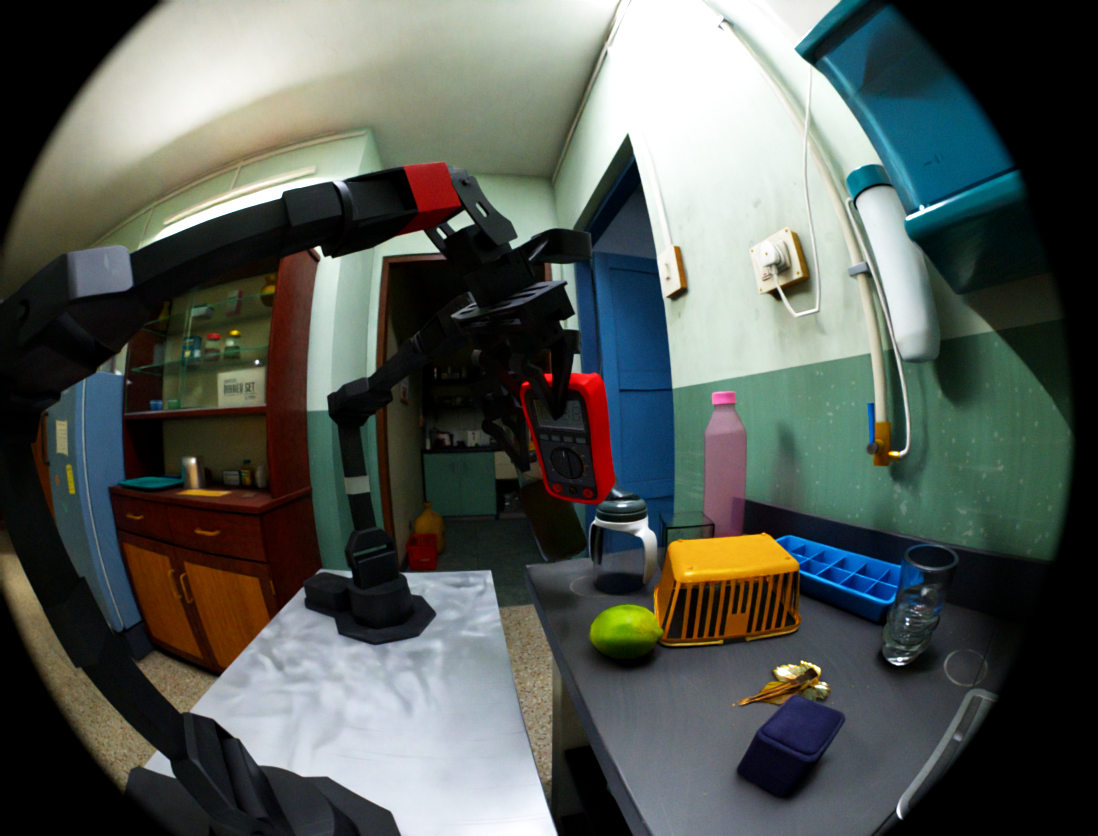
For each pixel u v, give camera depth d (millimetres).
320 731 254
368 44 760
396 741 272
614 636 267
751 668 215
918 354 191
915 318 185
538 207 1965
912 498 237
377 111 1217
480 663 464
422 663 453
